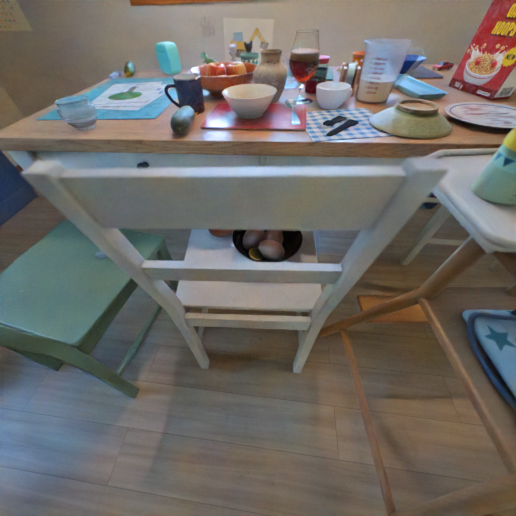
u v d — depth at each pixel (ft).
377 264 4.093
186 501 2.258
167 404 2.802
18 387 2.987
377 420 2.624
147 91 3.061
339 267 1.234
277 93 2.550
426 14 4.222
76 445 2.574
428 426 2.572
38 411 2.803
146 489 2.323
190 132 2.137
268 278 1.332
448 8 4.137
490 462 2.362
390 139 1.886
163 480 2.362
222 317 2.024
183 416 2.716
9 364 3.183
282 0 4.297
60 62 5.467
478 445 2.451
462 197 1.214
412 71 3.245
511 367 1.231
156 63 5.264
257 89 2.329
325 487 2.286
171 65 3.567
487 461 2.367
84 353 1.969
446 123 1.910
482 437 2.493
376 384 2.861
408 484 2.279
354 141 1.886
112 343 3.325
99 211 0.891
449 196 1.196
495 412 1.170
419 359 3.033
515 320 1.373
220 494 2.281
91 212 0.898
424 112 1.850
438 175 0.660
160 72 3.903
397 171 0.698
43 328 1.946
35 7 4.772
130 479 2.376
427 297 1.592
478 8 4.097
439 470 2.337
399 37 4.490
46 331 1.927
